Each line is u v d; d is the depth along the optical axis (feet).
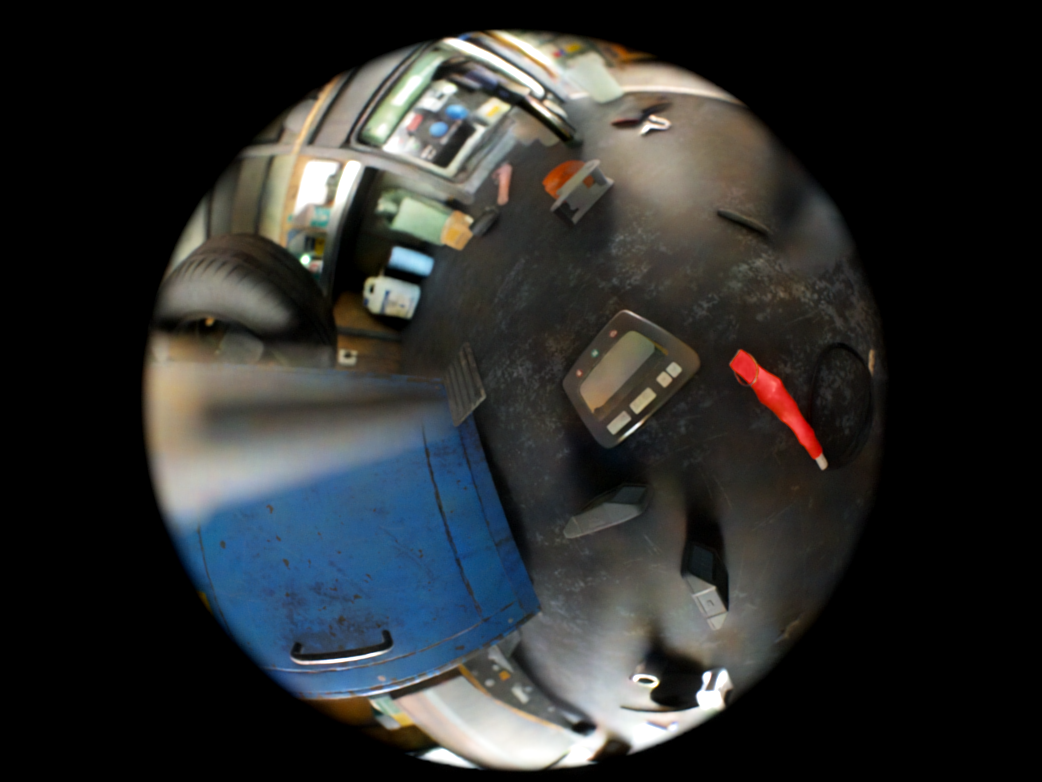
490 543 0.863
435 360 2.022
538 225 0.985
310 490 0.492
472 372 0.829
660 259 0.535
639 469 0.614
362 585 0.423
